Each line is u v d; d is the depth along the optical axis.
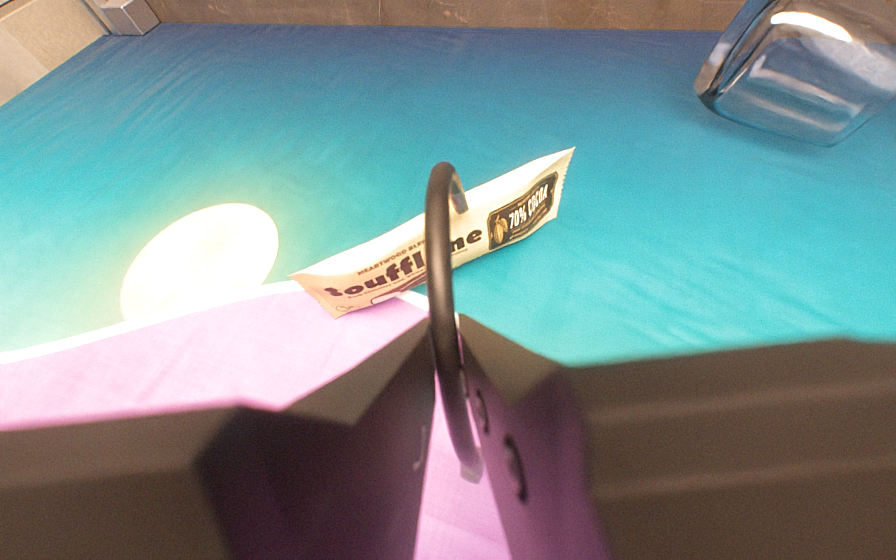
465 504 0.175
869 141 0.257
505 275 0.238
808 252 0.220
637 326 0.210
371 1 0.422
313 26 0.465
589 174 0.275
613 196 0.261
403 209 0.280
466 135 0.316
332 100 0.371
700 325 0.205
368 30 0.440
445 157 0.305
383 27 0.439
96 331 0.257
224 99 0.399
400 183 0.296
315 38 0.447
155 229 0.305
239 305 0.253
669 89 0.313
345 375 0.066
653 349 0.202
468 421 0.106
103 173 0.356
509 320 0.222
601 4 0.359
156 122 0.393
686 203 0.250
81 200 0.338
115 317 0.262
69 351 0.251
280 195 0.307
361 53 0.413
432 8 0.409
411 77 0.375
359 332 0.230
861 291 0.204
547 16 0.381
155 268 0.282
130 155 0.366
